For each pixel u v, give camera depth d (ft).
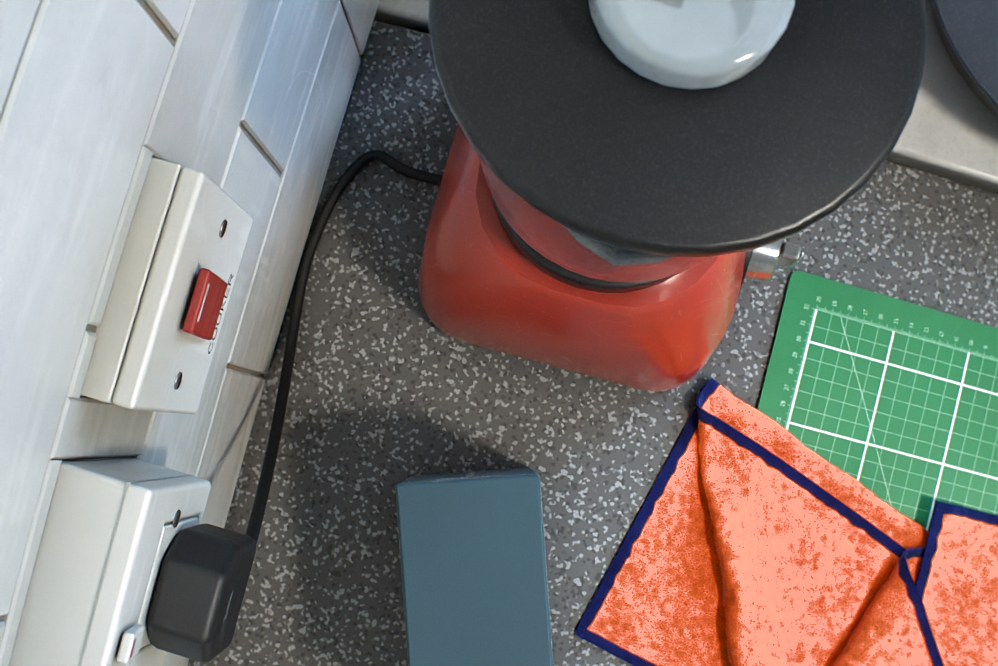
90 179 1.123
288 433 2.225
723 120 1.070
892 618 2.117
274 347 2.227
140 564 1.278
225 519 2.192
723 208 1.065
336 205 2.266
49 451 1.203
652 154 1.068
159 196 1.282
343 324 2.244
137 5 1.111
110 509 1.249
